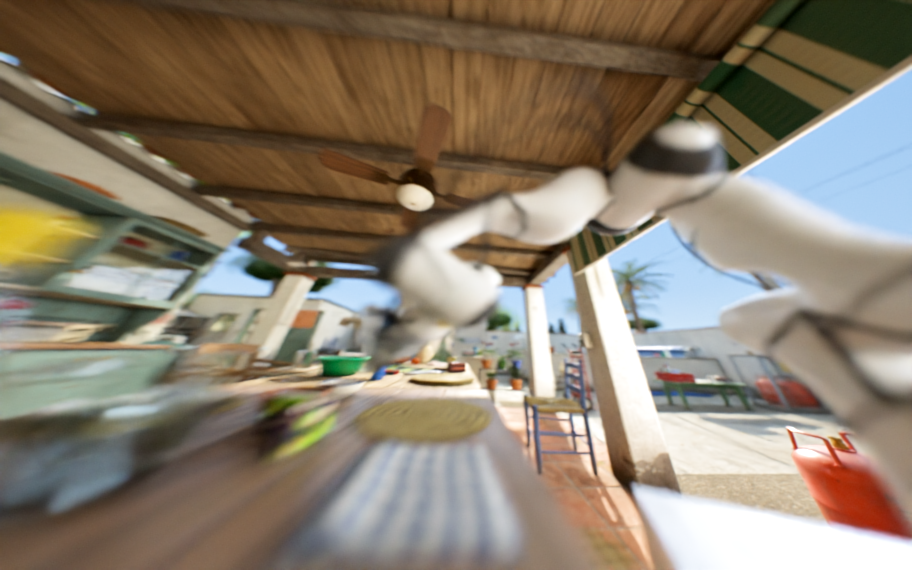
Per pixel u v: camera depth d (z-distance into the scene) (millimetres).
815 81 617
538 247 2666
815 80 617
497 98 1131
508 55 964
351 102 1206
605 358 1444
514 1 815
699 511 289
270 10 824
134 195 1650
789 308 240
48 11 940
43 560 141
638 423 1249
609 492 1123
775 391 3158
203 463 258
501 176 1632
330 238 2865
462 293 227
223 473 240
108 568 137
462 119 1249
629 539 842
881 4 524
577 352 1577
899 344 182
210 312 5092
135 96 1265
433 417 442
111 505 189
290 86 1151
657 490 1102
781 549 235
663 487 1110
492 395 2928
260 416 427
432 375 1003
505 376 5946
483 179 1674
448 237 264
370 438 343
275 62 1055
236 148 1569
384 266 219
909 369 203
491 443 339
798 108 646
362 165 1168
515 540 166
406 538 163
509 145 1383
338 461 272
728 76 825
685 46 895
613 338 1503
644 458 1166
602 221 392
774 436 2017
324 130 1381
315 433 323
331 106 1235
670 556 227
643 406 1297
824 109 597
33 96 1215
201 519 177
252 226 2509
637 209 336
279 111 1285
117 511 182
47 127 1291
